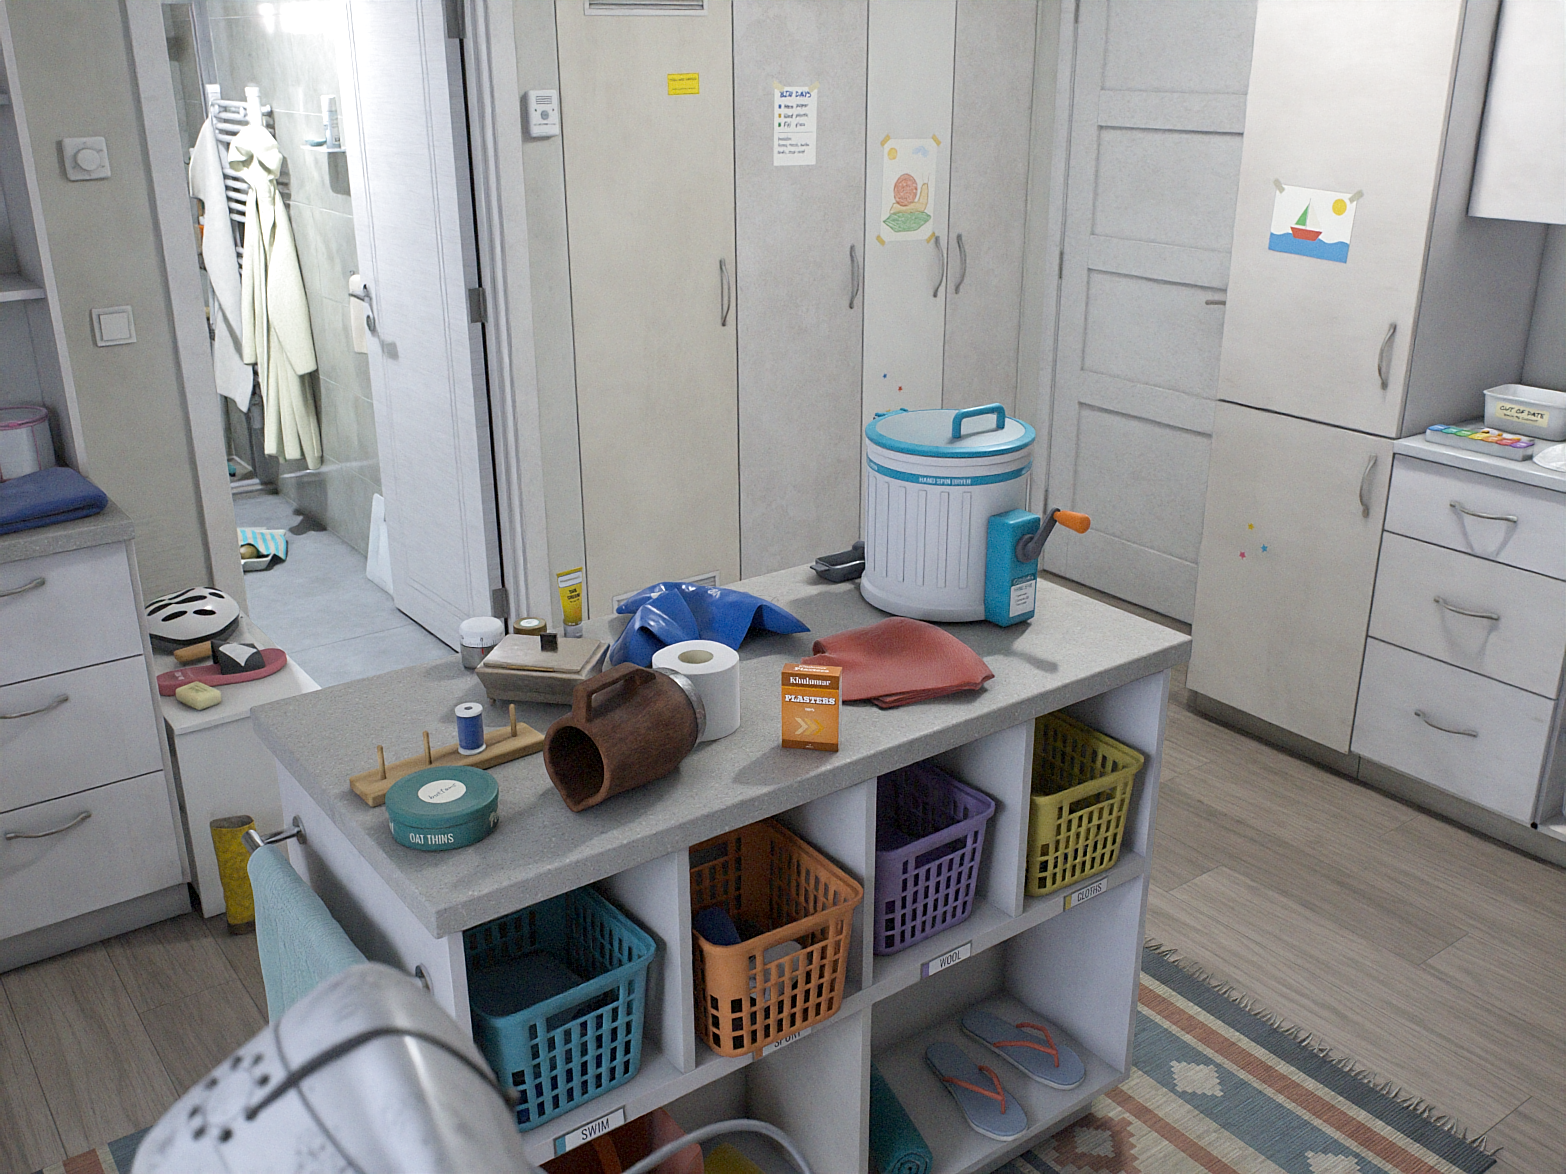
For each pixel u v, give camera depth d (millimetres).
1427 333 3251
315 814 1869
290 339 5146
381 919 1726
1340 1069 2615
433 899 1513
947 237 4581
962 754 2149
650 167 3885
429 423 4192
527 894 1561
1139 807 2279
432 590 4459
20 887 2812
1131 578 4750
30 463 2962
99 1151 2435
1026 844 2100
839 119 4206
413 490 4406
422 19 3663
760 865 2062
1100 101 4437
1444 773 3382
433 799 1623
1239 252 3532
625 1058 1779
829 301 4375
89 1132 2483
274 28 4846
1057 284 4727
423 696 1981
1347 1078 2591
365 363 4825
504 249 3692
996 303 4792
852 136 4251
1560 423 3250
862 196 4336
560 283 3824
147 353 3263
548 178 3719
